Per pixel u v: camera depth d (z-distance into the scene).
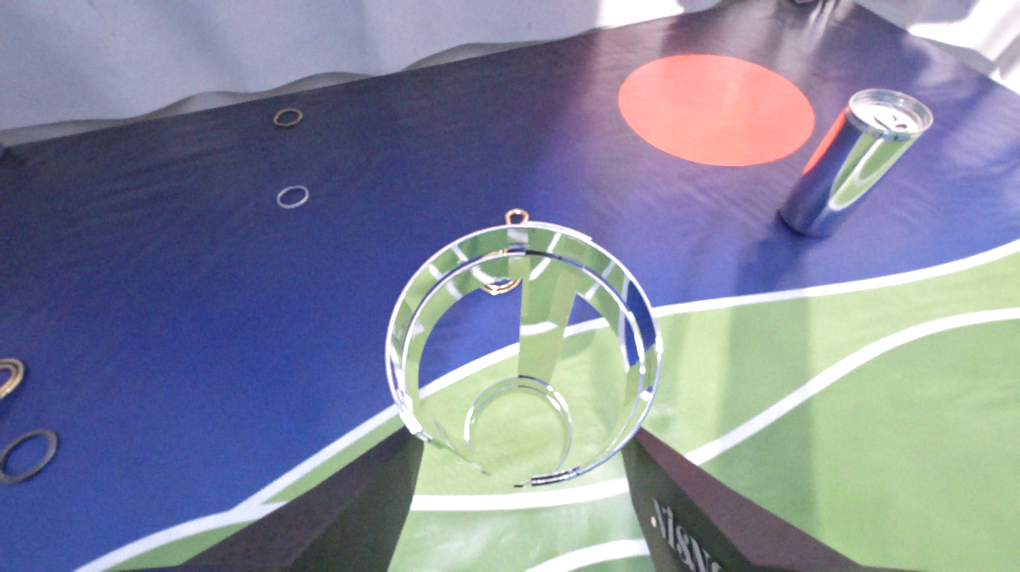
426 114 0.504
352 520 0.080
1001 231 0.387
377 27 0.509
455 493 0.275
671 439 0.291
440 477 0.281
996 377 0.311
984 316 0.339
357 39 0.519
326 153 0.468
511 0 0.551
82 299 0.366
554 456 0.287
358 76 0.587
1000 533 0.258
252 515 0.271
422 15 0.538
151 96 0.509
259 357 0.332
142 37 0.475
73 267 0.386
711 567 0.075
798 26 0.598
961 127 0.468
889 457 0.283
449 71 0.555
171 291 0.369
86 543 0.265
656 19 0.676
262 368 0.327
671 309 0.349
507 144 0.470
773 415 0.299
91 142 0.486
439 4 0.541
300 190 0.436
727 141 0.465
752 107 0.498
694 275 0.367
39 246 0.401
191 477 0.285
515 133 0.481
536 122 0.491
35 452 0.296
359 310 0.354
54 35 0.436
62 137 0.492
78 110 0.501
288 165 0.458
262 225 0.410
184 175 0.452
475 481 0.279
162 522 0.270
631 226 0.400
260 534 0.070
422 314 0.121
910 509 0.266
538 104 0.511
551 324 0.170
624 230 0.397
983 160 0.438
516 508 0.270
